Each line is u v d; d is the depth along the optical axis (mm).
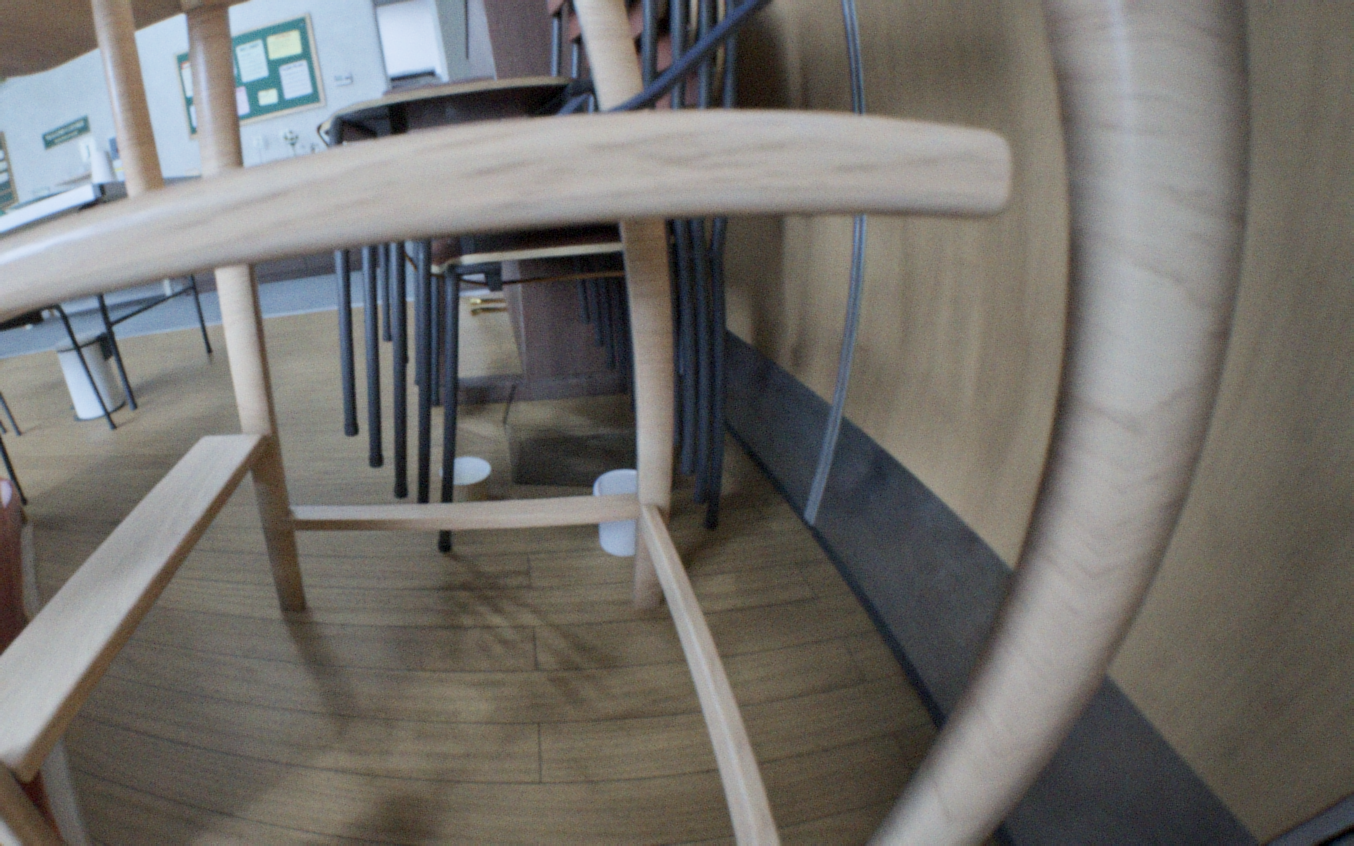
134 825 431
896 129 54
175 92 3825
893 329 417
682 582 410
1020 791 55
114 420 1637
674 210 71
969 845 64
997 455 266
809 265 580
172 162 4082
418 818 418
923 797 78
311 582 790
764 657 474
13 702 253
